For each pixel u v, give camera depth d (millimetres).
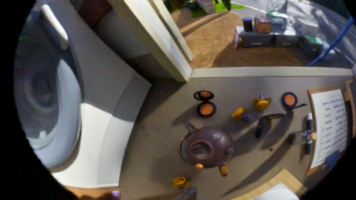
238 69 333
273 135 162
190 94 340
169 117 308
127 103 304
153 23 208
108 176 117
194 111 294
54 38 59
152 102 375
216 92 310
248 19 1168
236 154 170
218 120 251
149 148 248
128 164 210
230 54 1607
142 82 377
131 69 321
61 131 64
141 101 364
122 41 270
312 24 598
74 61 131
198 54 1910
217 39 2049
